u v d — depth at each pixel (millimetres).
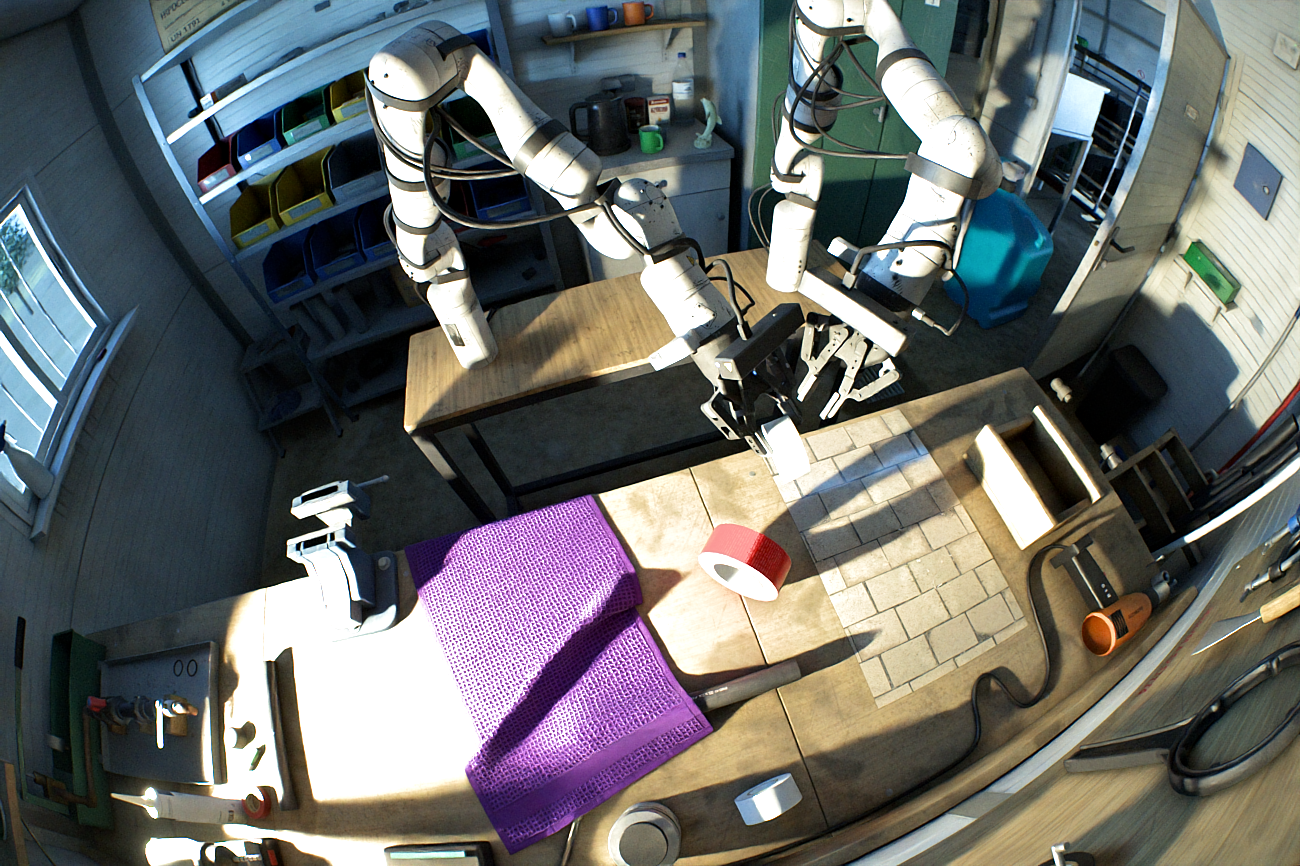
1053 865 165
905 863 337
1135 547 662
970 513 751
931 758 550
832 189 1791
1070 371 1871
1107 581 589
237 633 720
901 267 429
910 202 410
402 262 764
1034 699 562
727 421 559
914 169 395
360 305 2004
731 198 1953
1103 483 746
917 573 705
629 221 492
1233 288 831
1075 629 609
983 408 871
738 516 792
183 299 1512
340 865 502
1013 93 1671
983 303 2156
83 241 844
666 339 1007
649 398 2112
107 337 1029
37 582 592
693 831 539
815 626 681
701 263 549
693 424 2017
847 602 694
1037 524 651
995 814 335
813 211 885
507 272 1995
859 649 653
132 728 581
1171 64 437
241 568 1644
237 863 340
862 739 582
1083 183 2866
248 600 758
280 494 1998
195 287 1597
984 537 724
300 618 737
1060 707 525
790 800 492
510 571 765
